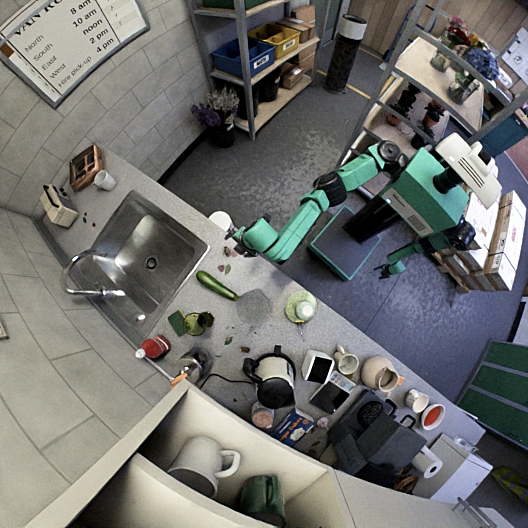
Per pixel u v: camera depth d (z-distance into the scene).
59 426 0.298
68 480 0.204
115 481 0.146
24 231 0.771
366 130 1.147
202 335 0.904
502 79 0.897
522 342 1.362
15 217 0.767
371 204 1.124
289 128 1.949
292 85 1.859
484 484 0.729
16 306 0.449
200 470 0.233
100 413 0.426
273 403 0.653
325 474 0.303
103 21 0.465
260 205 1.883
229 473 0.240
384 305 1.758
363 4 1.390
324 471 0.307
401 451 0.505
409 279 1.767
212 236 0.940
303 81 1.904
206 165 1.944
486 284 1.297
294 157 1.915
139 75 0.929
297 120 1.956
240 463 0.317
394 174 0.613
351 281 1.791
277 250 0.542
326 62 2.045
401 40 0.477
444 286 1.740
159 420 0.222
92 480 0.096
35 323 0.479
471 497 0.734
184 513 0.141
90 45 0.532
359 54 2.059
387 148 0.582
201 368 0.730
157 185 0.977
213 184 1.921
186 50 1.011
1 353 0.298
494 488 0.596
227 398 0.874
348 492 0.254
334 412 0.846
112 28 0.535
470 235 0.546
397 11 1.217
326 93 1.985
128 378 0.638
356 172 0.610
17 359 0.333
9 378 0.274
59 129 0.766
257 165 1.921
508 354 1.263
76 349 0.555
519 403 0.839
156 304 1.080
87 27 0.434
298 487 0.305
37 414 0.274
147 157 1.542
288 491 0.305
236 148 1.948
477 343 1.654
